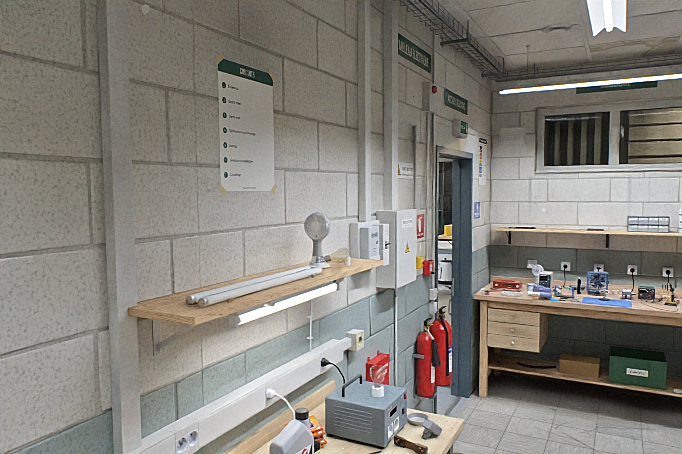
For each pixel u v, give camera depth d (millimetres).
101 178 1301
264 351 1921
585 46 4086
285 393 1947
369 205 2586
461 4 3136
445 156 4097
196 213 1595
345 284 2473
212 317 1283
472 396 4615
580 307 4157
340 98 2380
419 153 3318
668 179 4417
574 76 3896
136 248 1401
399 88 2999
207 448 1665
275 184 1948
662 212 4452
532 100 4878
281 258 2001
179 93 1521
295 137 2064
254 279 1597
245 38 1775
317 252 1968
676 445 3716
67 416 1238
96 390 1308
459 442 3783
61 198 1210
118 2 1288
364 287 2656
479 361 4920
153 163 1448
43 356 1182
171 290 1518
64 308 1224
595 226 4703
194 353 1602
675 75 3622
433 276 3572
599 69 4472
